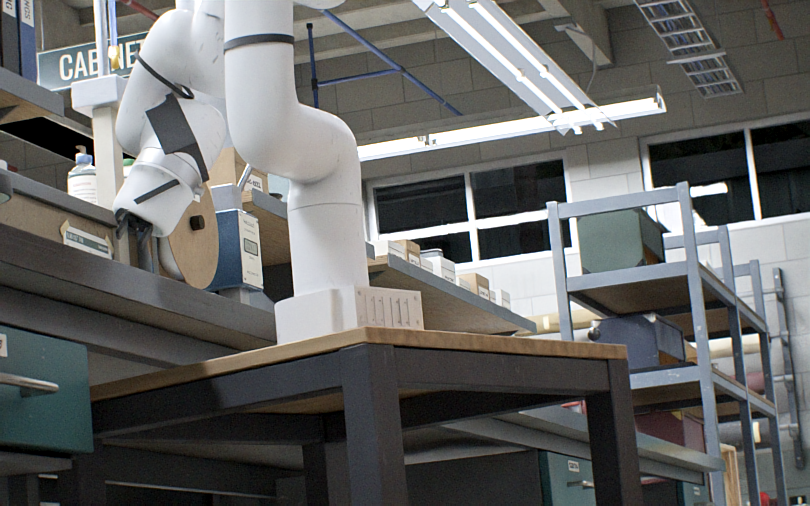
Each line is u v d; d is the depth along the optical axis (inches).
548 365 78.20
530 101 373.92
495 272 431.67
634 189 424.23
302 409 89.93
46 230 139.29
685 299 304.31
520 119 386.72
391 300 80.88
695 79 381.97
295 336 80.81
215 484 146.54
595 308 297.06
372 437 69.88
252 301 150.19
